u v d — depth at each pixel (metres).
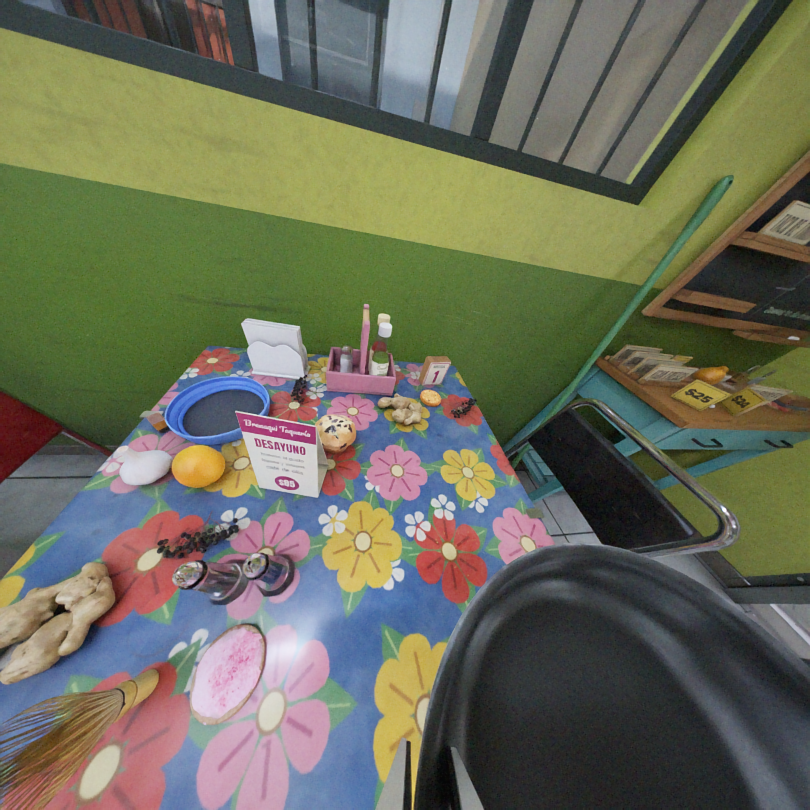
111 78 0.342
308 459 0.304
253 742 0.201
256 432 0.280
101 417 0.884
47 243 0.478
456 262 0.581
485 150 0.470
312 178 0.442
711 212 0.550
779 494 0.986
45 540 0.274
